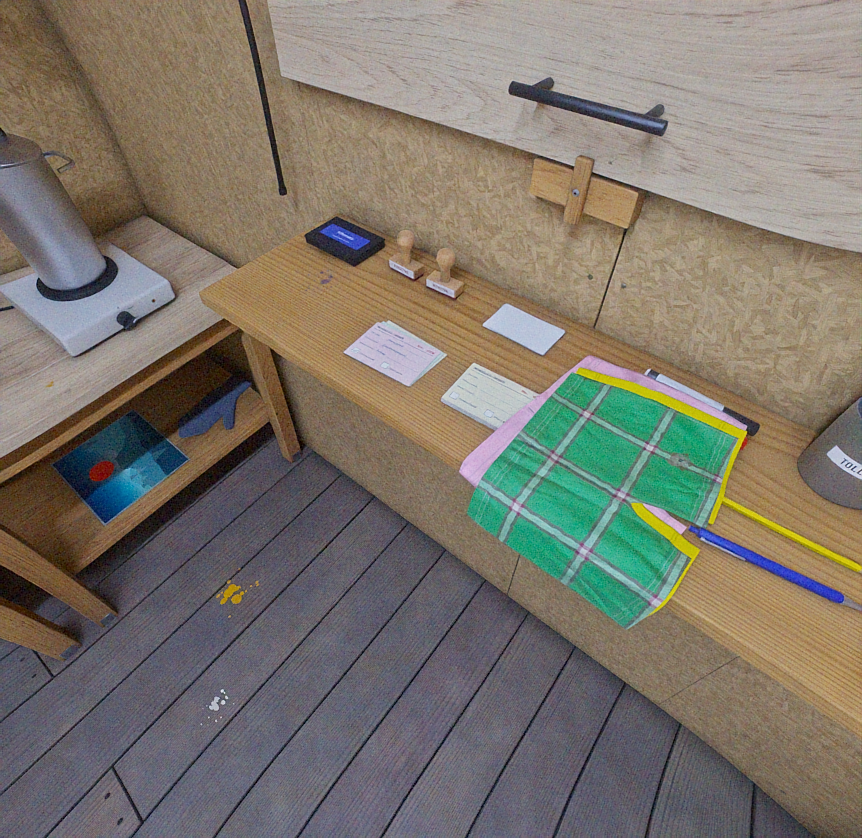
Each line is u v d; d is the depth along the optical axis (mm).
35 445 949
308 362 626
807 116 395
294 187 896
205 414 1503
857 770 880
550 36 465
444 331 663
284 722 1178
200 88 896
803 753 940
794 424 564
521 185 612
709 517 484
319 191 859
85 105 1164
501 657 1272
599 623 1133
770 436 553
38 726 1189
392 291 718
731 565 458
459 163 649
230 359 1646
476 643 1293
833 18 372
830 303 479
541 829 1058
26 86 1097
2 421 903
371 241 774
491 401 576
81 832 1084
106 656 1269
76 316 1000
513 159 598
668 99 436
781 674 409
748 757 1068
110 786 1116
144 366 1025
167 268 1202
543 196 569
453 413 573
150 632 1306
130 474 1377
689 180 463
